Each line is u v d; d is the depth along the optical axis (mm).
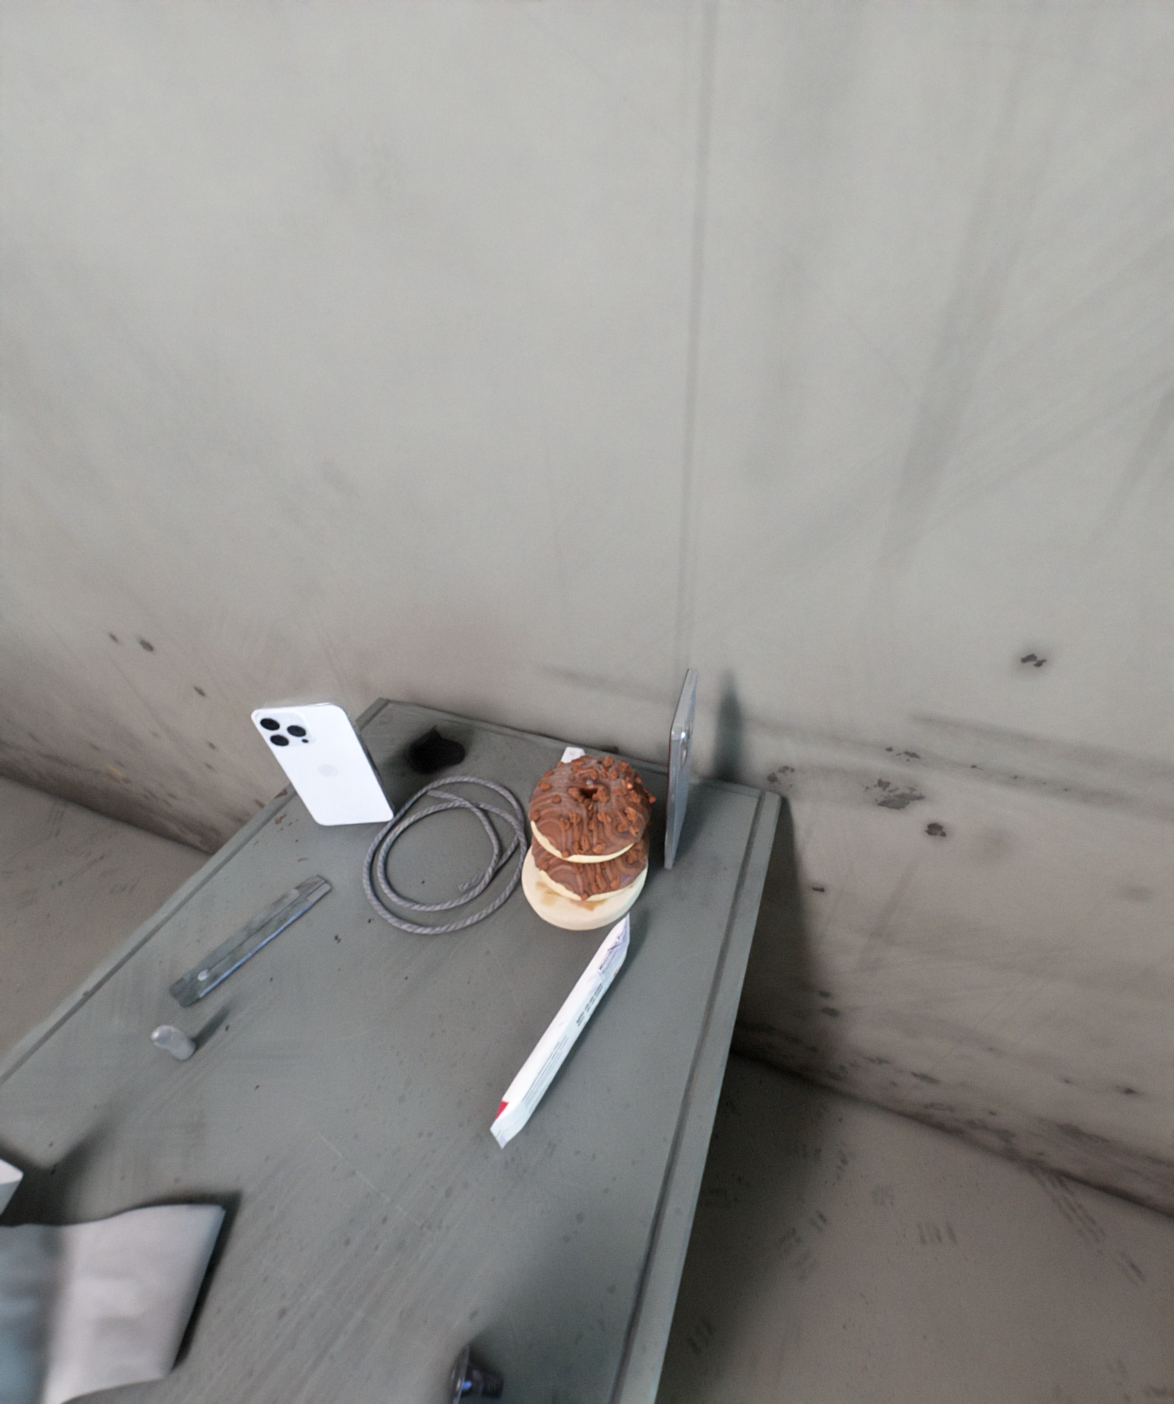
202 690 868
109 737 1127
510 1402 273
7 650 1032
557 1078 374
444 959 436
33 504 715
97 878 1343
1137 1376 734
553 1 284
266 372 476
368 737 623
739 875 483
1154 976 554
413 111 331
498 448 446
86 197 434
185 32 346
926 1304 787
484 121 323
